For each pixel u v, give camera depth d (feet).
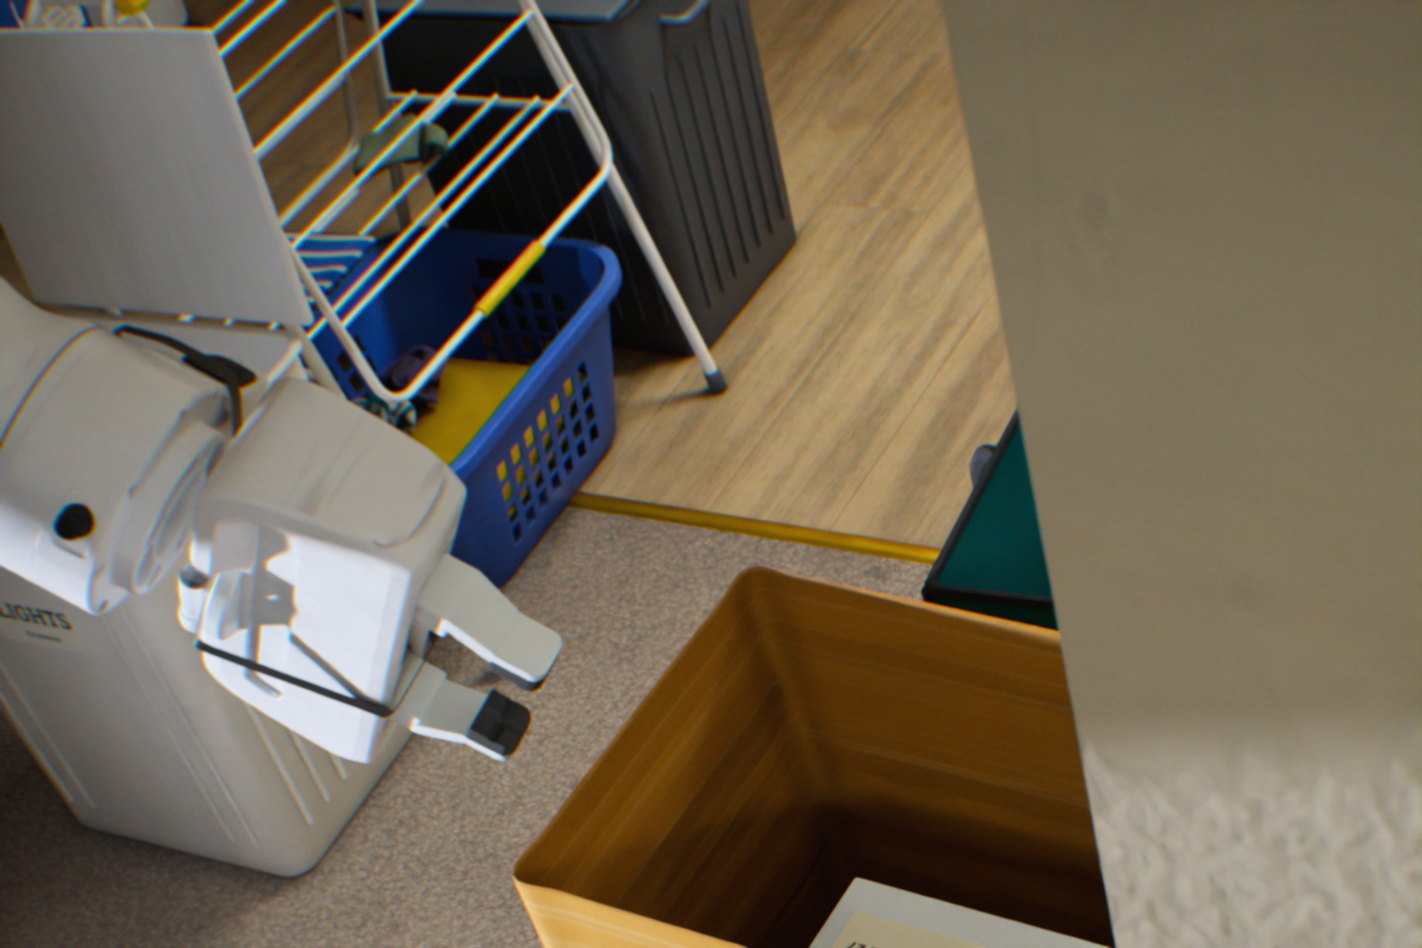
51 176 8.070
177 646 7.954
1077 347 1.145
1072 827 3.371
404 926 8.682
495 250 10.199
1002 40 1.019
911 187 11.406
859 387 10.375
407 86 10.054
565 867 3.047
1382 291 1.042
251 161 7.630
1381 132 0.977
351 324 10.291
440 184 10.483
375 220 9.144
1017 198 1.087
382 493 2.277
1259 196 1.030
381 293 10.407
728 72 10.255
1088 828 3.356
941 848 3.566
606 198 10.124
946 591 3.291
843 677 3.350
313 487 2.264
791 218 11.127
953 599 3.303
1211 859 1.414
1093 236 1.086
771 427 10.290
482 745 2.713
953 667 3.217
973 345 10.442
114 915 8.995
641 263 10.378
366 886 8.854
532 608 9.755
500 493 9.564
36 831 9.402
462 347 10.666
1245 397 1.125
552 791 9.015
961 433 10.035
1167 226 1.064
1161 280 1.090
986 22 1.015
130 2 7.438
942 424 10.098
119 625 7.926
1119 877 1.466
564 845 3.032
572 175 10.084
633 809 3.157
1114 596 1.272
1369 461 1.124
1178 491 1.192
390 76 10.049
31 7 7.601
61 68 7.643
